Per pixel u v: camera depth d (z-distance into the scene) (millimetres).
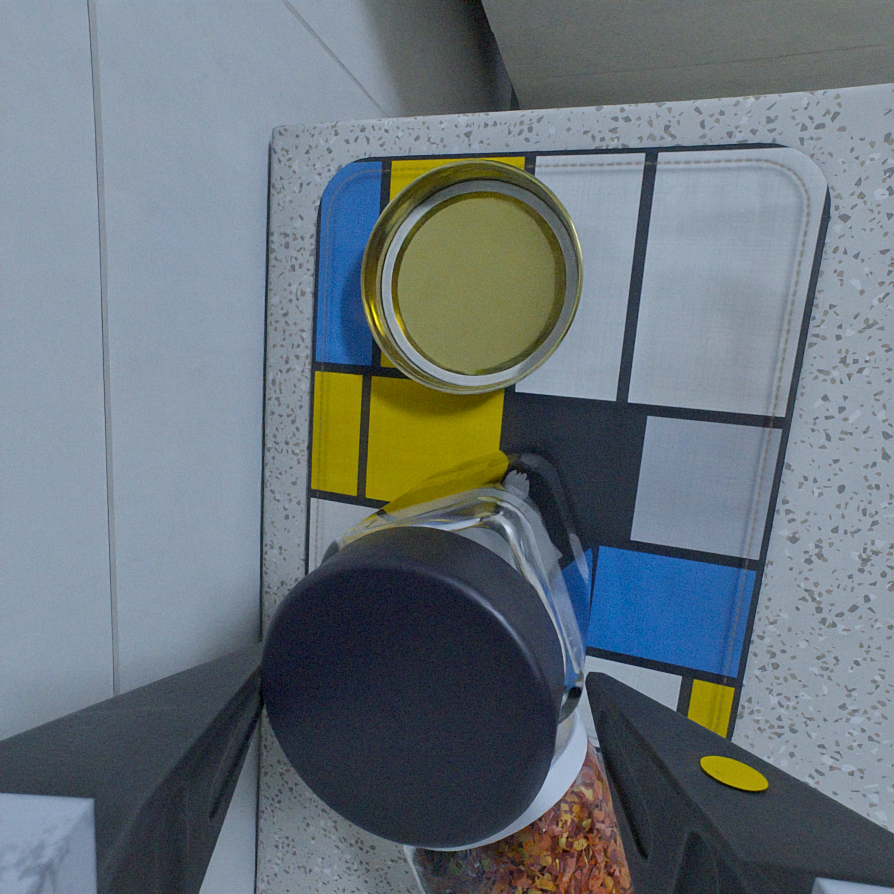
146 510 175
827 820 67
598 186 170
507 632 79
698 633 180
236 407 212
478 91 482
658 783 76
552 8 351
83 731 70
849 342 157
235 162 195
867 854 62
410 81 336
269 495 227
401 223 190
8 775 60
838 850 61
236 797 244
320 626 89
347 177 195
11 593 136
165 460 180
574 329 179
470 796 85
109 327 154
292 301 211
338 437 211
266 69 205
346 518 215
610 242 172
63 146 136
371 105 290
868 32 359
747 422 166
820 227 154
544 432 186
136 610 175
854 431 160
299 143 201
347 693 89
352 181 195
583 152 170
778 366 162
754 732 180
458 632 81
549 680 81
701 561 176
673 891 69
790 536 169
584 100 472
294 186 204
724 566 174
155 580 182
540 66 422
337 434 211
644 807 81
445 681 83
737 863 58
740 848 60
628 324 173
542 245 176
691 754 80
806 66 399
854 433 160
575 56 404
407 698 86
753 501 169
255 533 235
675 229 165
